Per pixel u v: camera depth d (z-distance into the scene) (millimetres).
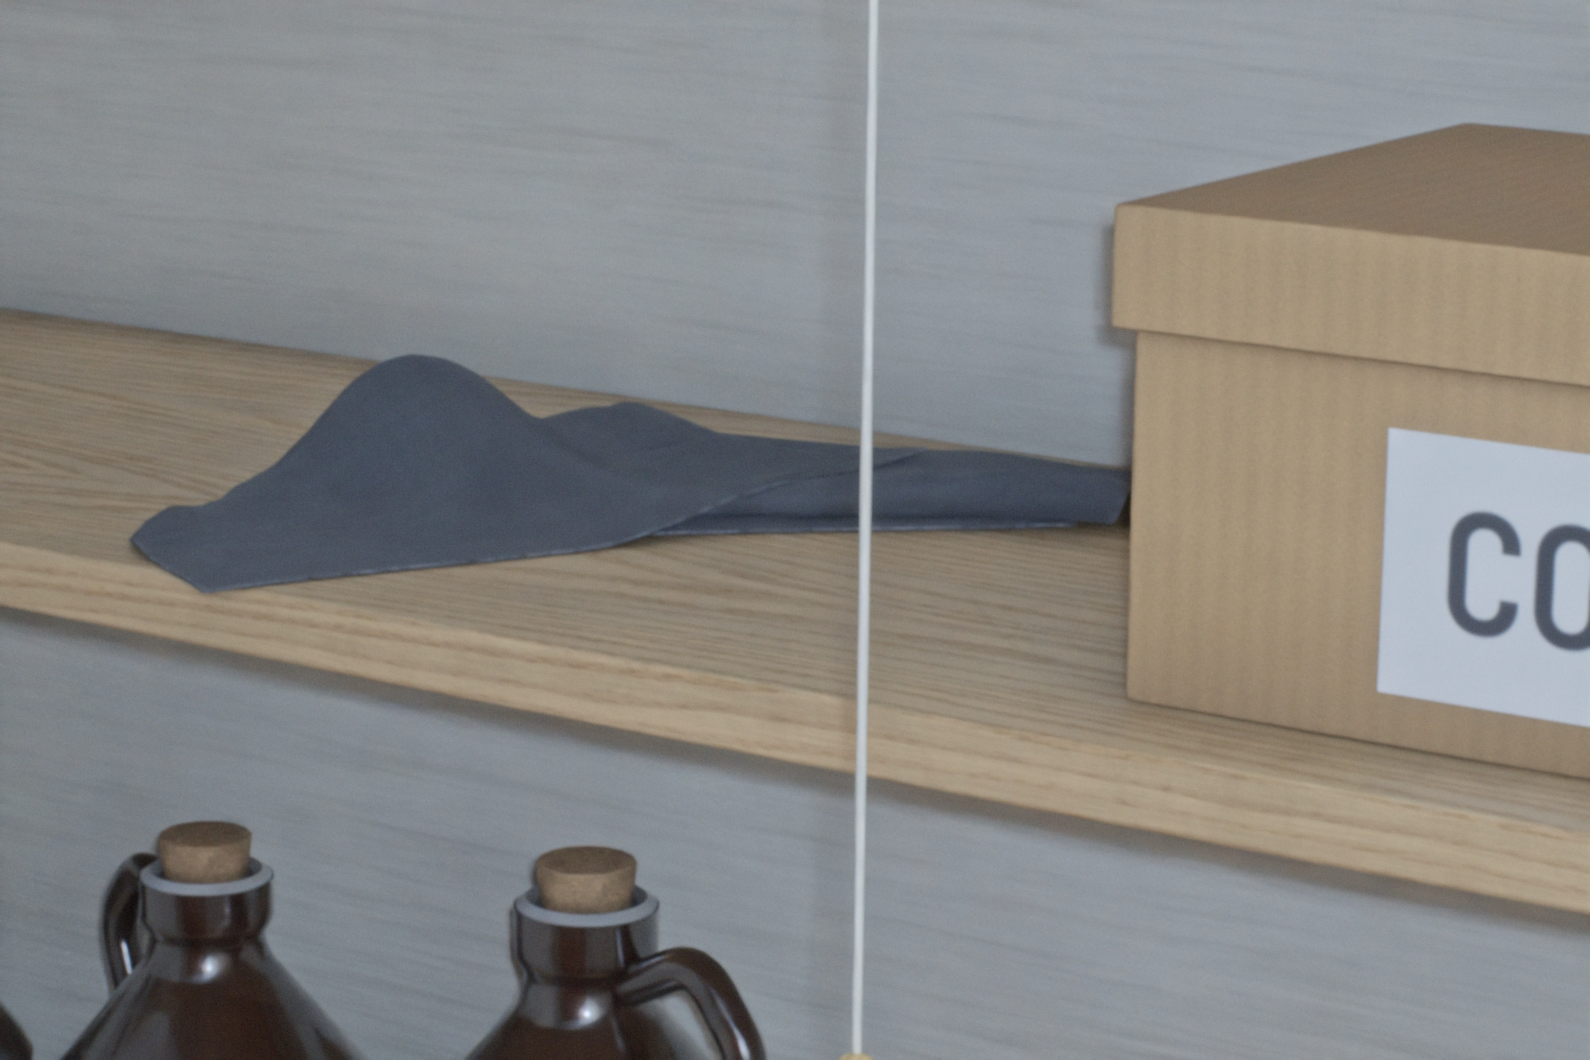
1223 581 1008
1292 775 966
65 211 1538
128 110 1512
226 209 1493
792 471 1257
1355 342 972
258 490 1215
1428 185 1043
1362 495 983
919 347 1342
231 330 1502
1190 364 1002
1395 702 988
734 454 1300
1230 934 1316
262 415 1363
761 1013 1423
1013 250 1316
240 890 1374
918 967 1384
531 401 1392
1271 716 1007
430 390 1228
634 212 1394
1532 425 955
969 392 1334
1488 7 1212
